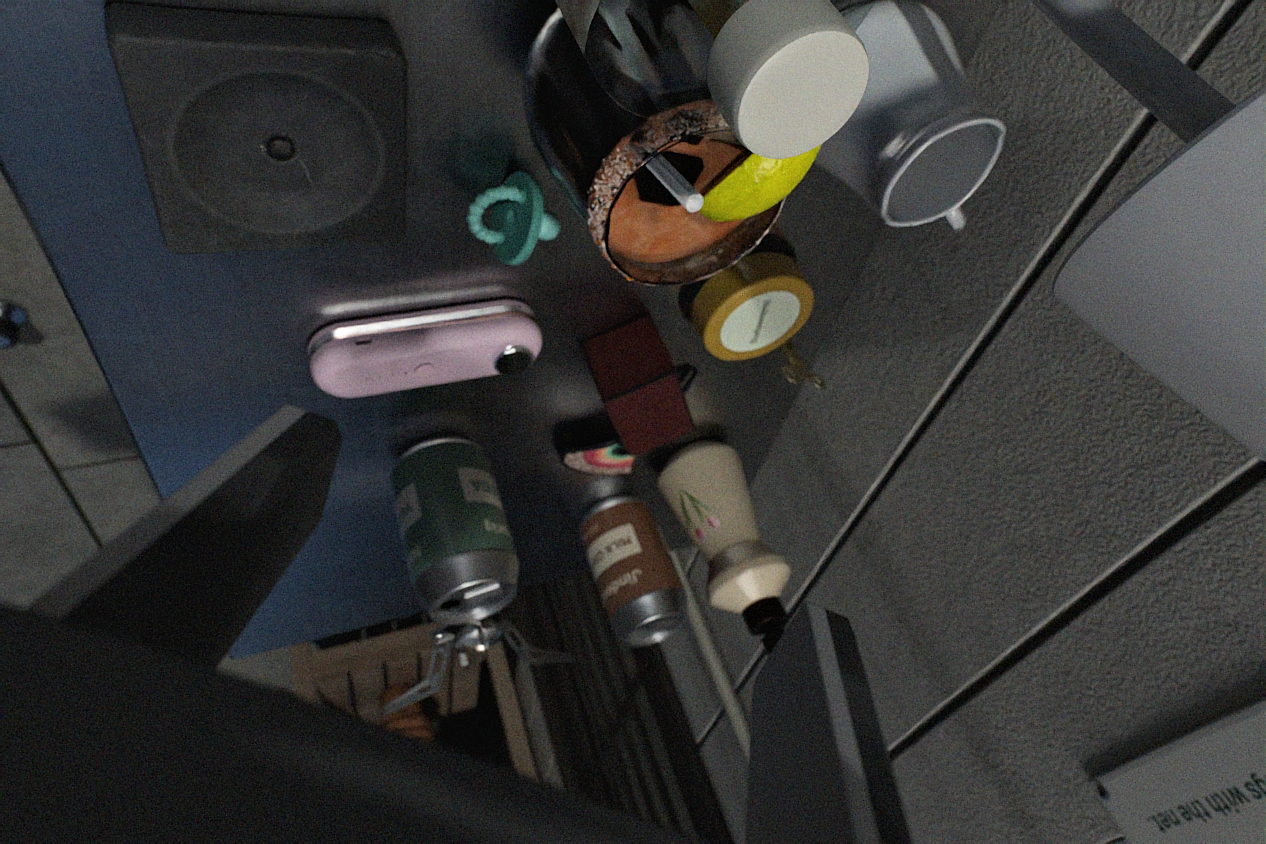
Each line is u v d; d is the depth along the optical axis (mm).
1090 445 490
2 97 341
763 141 201
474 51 385
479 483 567
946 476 604
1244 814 446
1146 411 456
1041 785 574
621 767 1562
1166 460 450
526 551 767
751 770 133
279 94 356
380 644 2297
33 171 365
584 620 1621
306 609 714
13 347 1398
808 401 752
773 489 838
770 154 205
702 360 628
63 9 325
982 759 623
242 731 67
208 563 97
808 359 676
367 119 369
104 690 66
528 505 706
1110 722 513
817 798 108
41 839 58
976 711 619
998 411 549
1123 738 507
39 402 1498
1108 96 448
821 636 130
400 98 366
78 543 1816
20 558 1795
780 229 464
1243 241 160
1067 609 535
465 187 438
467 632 658
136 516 1808
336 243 413
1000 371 542
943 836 682
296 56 339
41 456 1597
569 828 70
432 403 562
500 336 495
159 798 61
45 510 1709
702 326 450
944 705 656
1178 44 414
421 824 66
